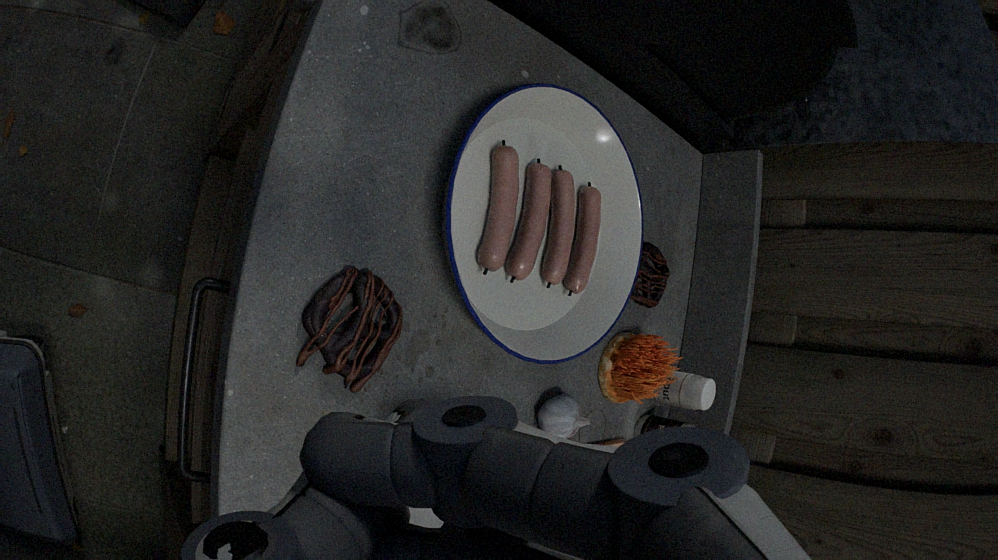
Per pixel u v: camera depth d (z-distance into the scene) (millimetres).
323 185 377
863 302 586
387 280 417
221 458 323
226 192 1034
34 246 772
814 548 541
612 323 539
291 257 362
